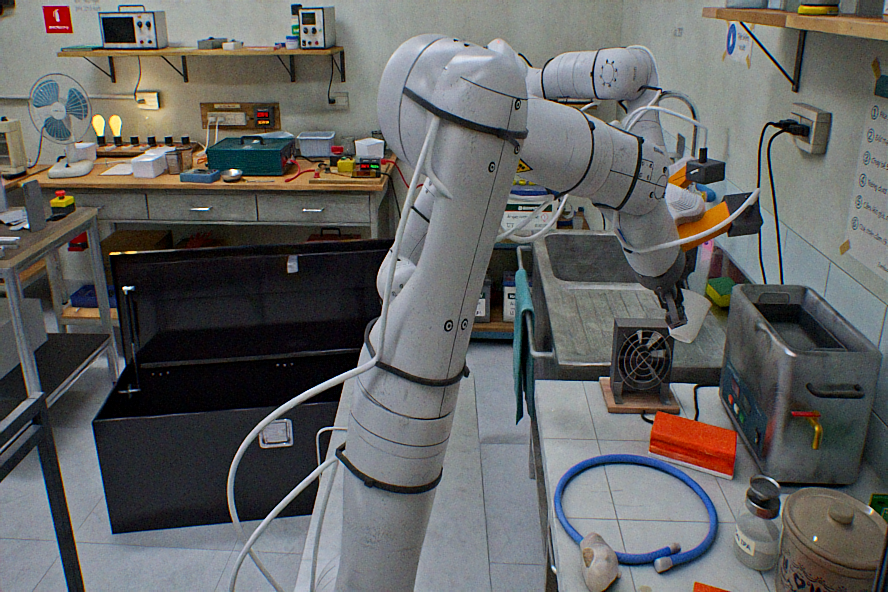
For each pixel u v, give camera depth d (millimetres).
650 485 1128
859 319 1218
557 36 3372
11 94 3617
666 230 808
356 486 544
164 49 3305
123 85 3569
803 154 1443
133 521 2240
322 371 2565
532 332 1645
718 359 1465
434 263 483
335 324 2545
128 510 2226
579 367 1456
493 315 3496
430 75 468
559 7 3331
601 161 638
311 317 2526
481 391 3047
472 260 497
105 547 2190
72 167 3105
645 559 966
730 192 1861
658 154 703
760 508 936
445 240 478
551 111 603
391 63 496
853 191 1244
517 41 3390
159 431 2159
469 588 1067
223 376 2513
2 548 2183
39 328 2896
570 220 3405
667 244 779
